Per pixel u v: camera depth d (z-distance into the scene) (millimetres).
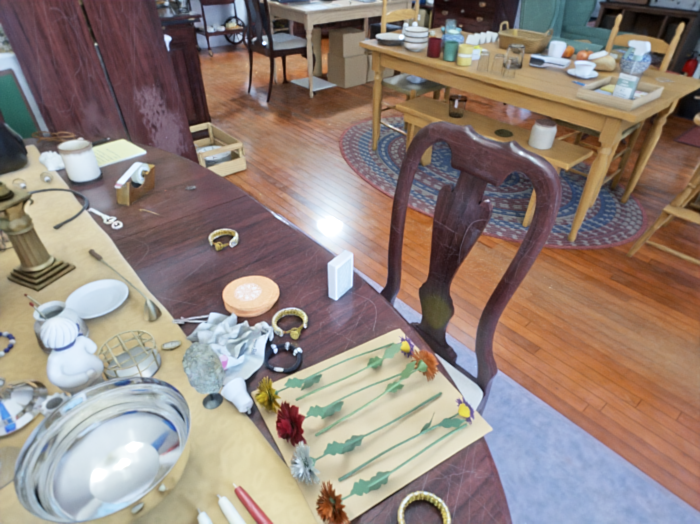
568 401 1696
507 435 1569
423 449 683
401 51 2838
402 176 1135
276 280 1019
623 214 2780
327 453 647
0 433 700
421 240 2517
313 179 3065
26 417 720
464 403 732
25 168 1411
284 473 666
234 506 629
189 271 1038
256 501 634
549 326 2006
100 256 1039
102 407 680
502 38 2913
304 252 1106
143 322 901
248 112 4054
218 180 1391
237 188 1354
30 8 1879
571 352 1889
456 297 2144
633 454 1537
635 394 1731
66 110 2068
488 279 2257
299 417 679
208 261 1069
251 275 1031
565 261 2393
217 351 807
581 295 2179
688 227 2689
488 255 2419
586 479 1455
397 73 5180
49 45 1955
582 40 4039
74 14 1975
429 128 1060
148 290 983
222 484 652
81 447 661
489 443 1543
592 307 2113
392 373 815
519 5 5827
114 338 868
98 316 914
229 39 5970
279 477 661
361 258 2370
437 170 3208
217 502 633
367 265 2324
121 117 2369
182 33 2999
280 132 3707
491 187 3022
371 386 770
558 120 2778
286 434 685
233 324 888
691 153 3547
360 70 4722
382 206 2802
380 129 3799
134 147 1550
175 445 669
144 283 1001
